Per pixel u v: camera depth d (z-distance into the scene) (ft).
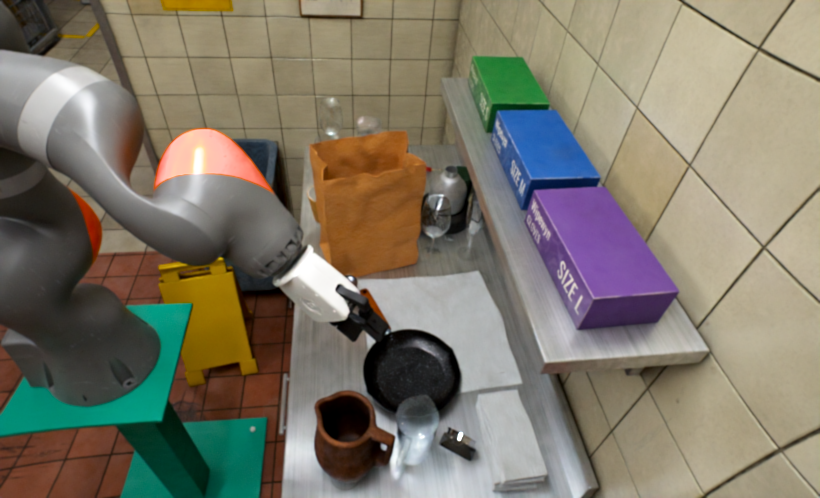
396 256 4.396
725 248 1.907
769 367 1.733
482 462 3.280
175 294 5.908
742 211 1.820
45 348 3.185
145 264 8.198
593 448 3.012
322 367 3.736
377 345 3.792
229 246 1.989
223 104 6.494
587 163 2.548
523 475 3.027
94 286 3.439
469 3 5.498
